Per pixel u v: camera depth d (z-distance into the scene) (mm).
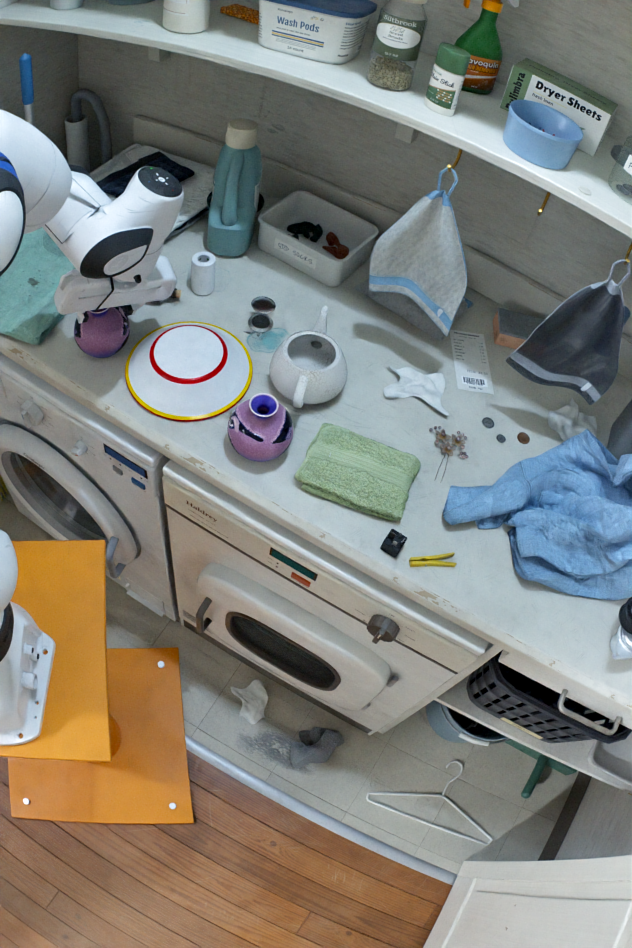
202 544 1236
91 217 784
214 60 907
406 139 1137
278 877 1438
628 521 900
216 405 1083
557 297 1248
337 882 1446
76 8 1016
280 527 1057
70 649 874
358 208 1344
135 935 1281
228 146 1161
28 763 1488
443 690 1254
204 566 1318
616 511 913
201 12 907
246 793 1560
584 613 978
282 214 1342
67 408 1124
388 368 1194
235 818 1517
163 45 921
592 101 819
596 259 1150
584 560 982
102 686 853
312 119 1247
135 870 1392
